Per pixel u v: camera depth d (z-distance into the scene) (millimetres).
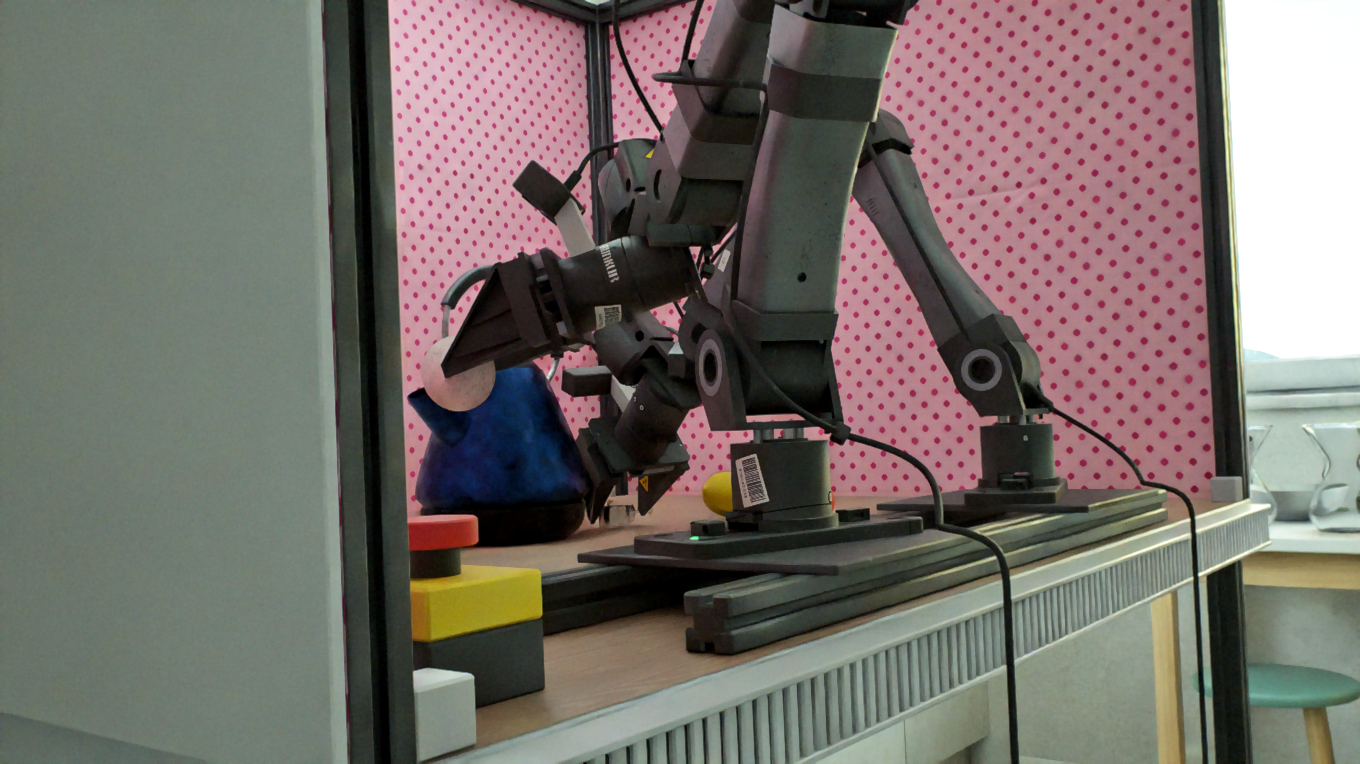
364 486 427
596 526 1410
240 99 434
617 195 992
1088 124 1533
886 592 736
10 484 542
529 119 1890
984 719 3352
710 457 1890
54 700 519
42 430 524
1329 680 2413
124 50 481
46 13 520
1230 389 1406
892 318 1699
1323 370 2914
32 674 531
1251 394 3027
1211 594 1407
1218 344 1415
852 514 809
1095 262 1529
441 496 1214
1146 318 1491
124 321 483
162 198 465
